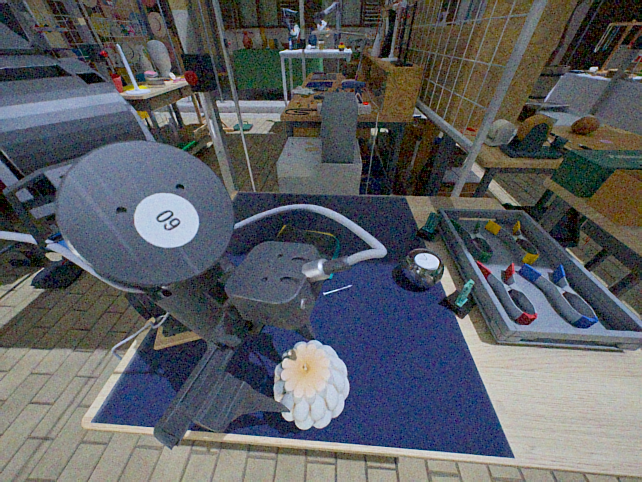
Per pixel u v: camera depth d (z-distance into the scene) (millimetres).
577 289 427
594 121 913
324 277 123
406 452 276
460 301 401
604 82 2101
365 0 4625
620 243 595
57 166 118
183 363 352
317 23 2723
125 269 90
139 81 2171
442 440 283
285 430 291
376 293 445
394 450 278
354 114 898
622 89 1969
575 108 2343
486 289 390
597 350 363
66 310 1225
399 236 569
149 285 94
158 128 1877
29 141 115
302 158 1076
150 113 1799
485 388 324
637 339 330
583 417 301
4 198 2075
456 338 378
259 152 2854
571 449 278
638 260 560
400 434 288
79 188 83
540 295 421
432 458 275
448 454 275
